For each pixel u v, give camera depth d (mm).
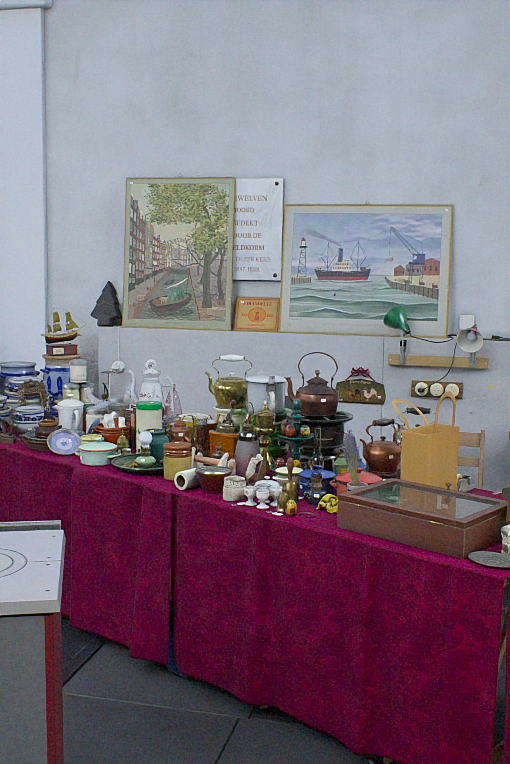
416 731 2805
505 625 3385
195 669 3420
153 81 5082
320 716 3045
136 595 3552
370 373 4881
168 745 3069
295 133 4934
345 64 4826
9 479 4144
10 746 2105
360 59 4804
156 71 5071
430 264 4806
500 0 4605
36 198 5298
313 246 4951
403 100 4779
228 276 5038
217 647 3337
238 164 5028
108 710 3300
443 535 2719
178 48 5026
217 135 5036
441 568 2679
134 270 5165
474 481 4823
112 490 3663
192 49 5008
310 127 4911
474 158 4732
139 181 5131
